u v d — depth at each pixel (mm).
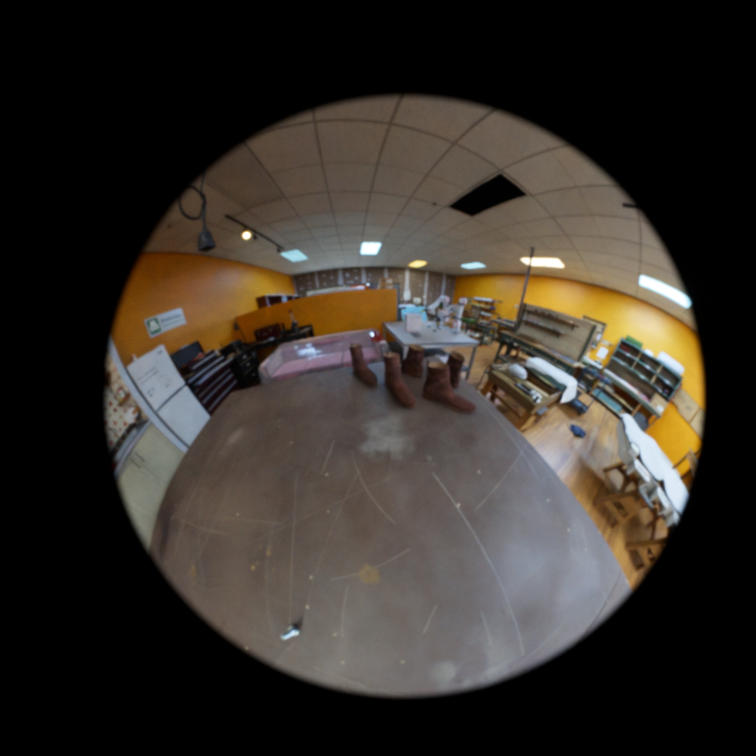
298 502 289
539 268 2518
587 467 960
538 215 757
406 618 108
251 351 2092
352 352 759
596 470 886
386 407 621
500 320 5000
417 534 260
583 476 895
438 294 7623
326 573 169
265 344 2247
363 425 536
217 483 244
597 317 1828
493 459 418
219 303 1409
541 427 1569
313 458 407
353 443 469
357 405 626
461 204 1110
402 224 1914
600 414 1697
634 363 1107
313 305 2625
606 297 1389
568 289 2333
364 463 413
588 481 828
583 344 1517
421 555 221
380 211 1437
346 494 331
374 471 394
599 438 1245
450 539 246
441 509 308
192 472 221
